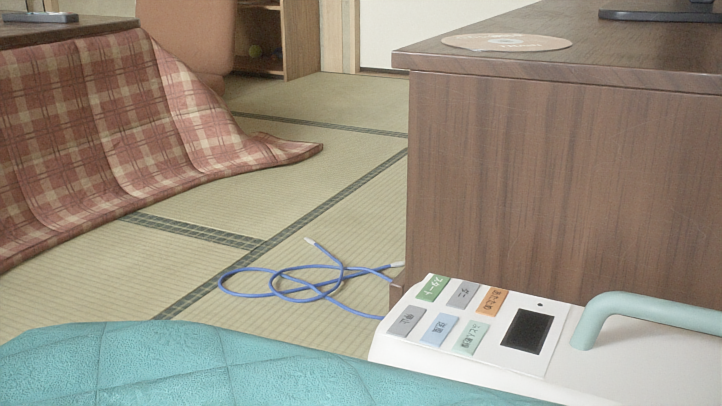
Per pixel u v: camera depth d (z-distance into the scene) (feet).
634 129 1.621
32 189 4.457
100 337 0.731
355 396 0.630
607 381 1.378
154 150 5.302
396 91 8.795
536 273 1.873
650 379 1.384
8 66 4.257
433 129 1.868
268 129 6.999
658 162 1.621
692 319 1.346
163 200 5.054
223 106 5.623
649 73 1.563
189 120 5.476
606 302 1.420
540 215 1.809
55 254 4.174
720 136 1.539
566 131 1.699
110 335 0.738
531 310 1.641
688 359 1.450
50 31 4.543
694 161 1.583
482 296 1.707
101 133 4.942
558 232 1.801
